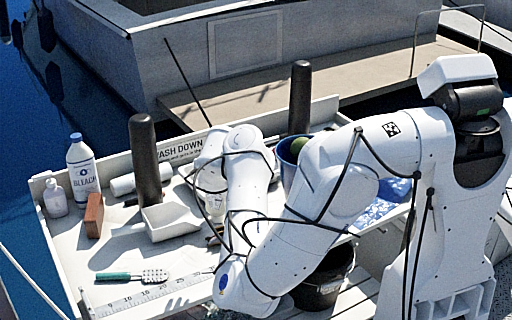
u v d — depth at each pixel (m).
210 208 1.526
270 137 1.934
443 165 0.733
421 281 0.838
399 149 0.706
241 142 1.010
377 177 0.735
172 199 1.653
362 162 0.702
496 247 2.423
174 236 1.473
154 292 1.299
